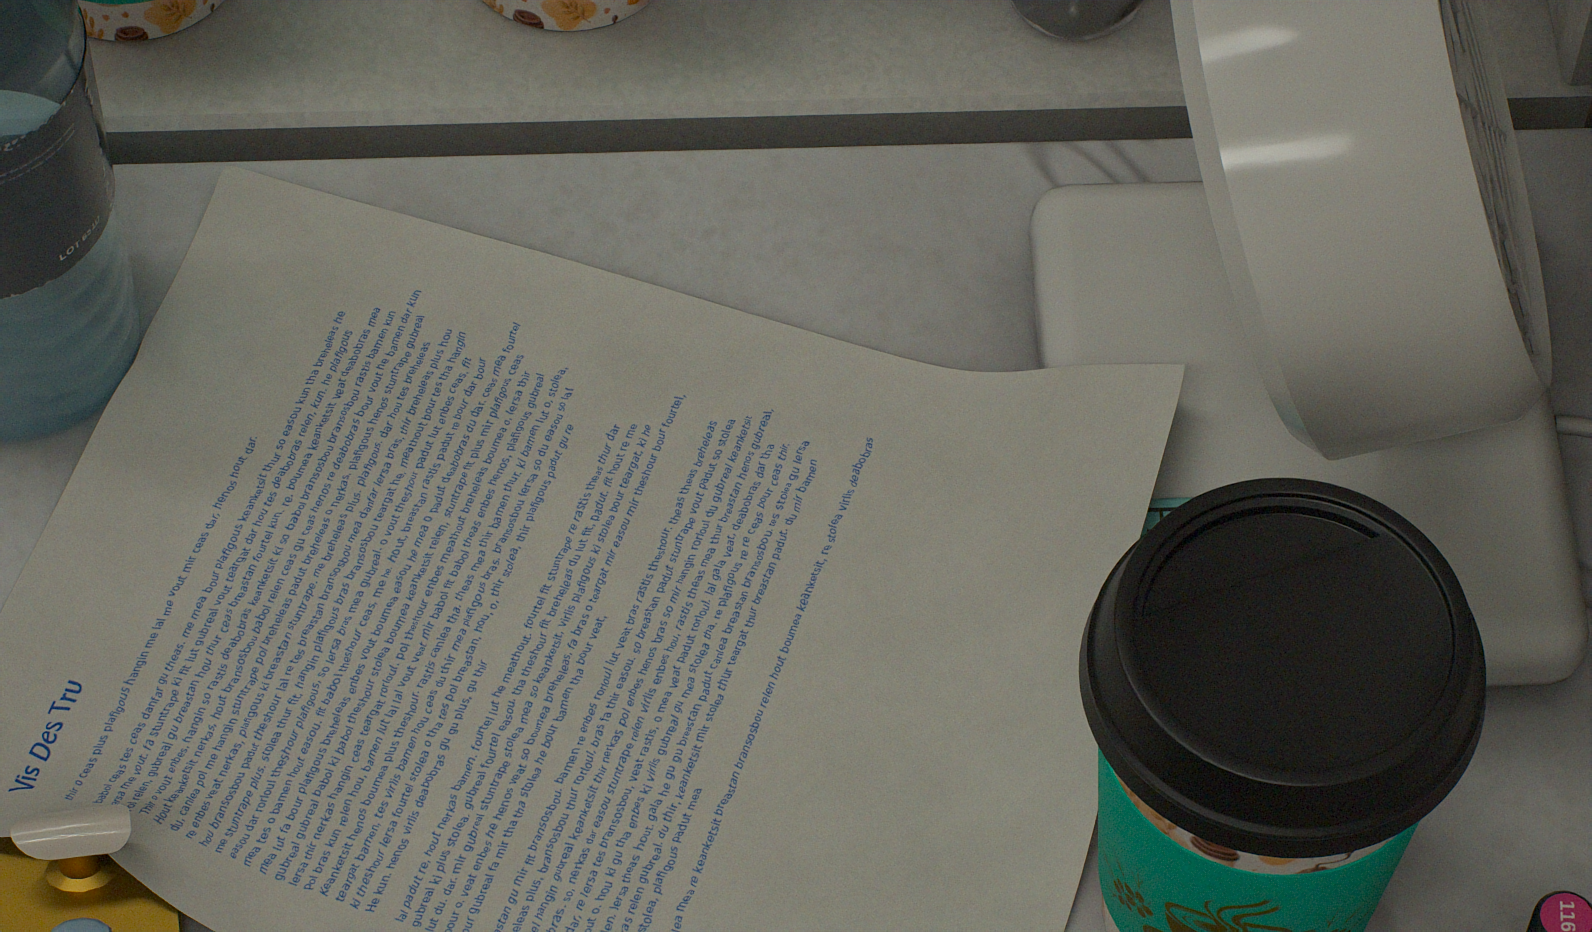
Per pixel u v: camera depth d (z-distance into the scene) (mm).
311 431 1128
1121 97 1196
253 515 1114
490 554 1110
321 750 1079
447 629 1098
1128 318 1123
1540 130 1192
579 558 1110
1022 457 1114
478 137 1195
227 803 1069
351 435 1128
